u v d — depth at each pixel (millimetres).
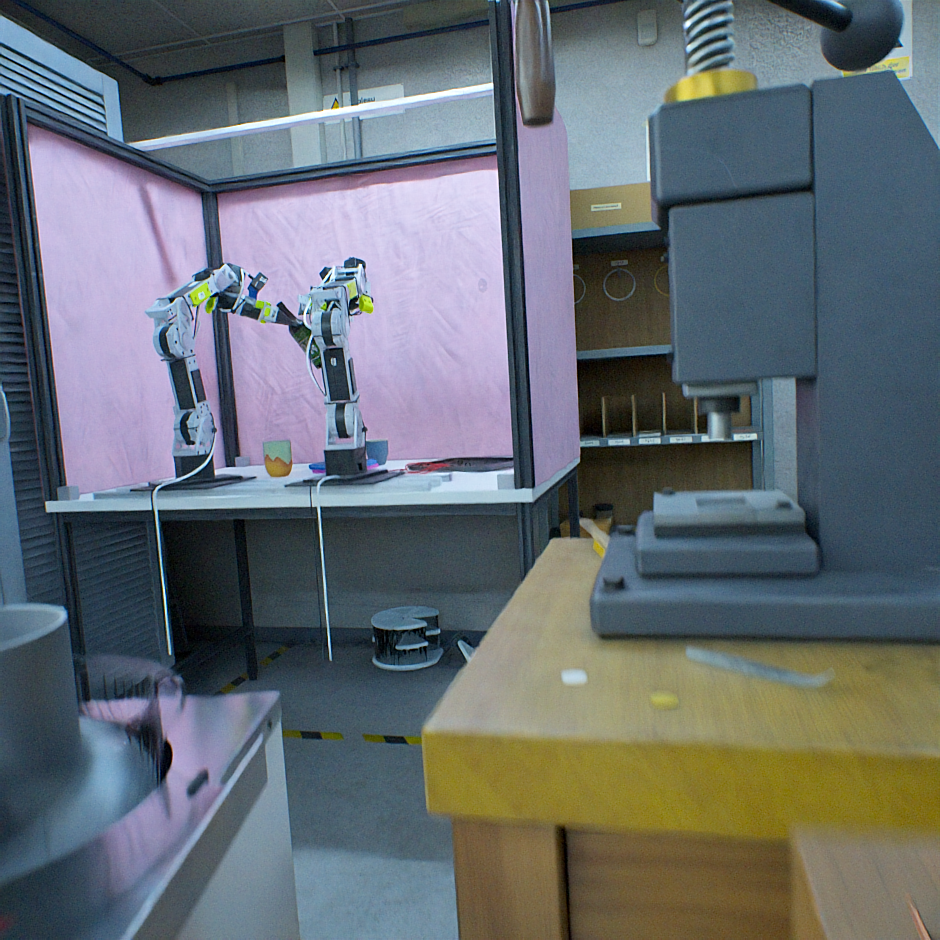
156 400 2444
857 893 186
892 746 467
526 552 1696
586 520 1194
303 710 2561
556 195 2119
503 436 2573
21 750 586
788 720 511
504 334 2534
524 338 1629
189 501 1880
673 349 740
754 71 2644
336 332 1761
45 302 1964
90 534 2239
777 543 701
